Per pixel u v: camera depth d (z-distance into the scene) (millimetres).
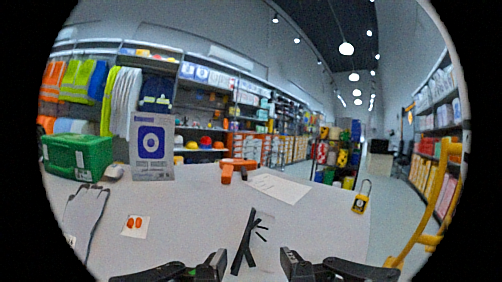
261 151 2946
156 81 1505
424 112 856
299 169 3419
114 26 730
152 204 180
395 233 383
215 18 2265
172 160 324
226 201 271
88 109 766
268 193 331
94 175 120
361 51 5356
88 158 110
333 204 249
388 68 3556
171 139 323
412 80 1412
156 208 173
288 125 4202
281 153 2385
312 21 4555
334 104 9711
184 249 105
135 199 167
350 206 221
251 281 72
